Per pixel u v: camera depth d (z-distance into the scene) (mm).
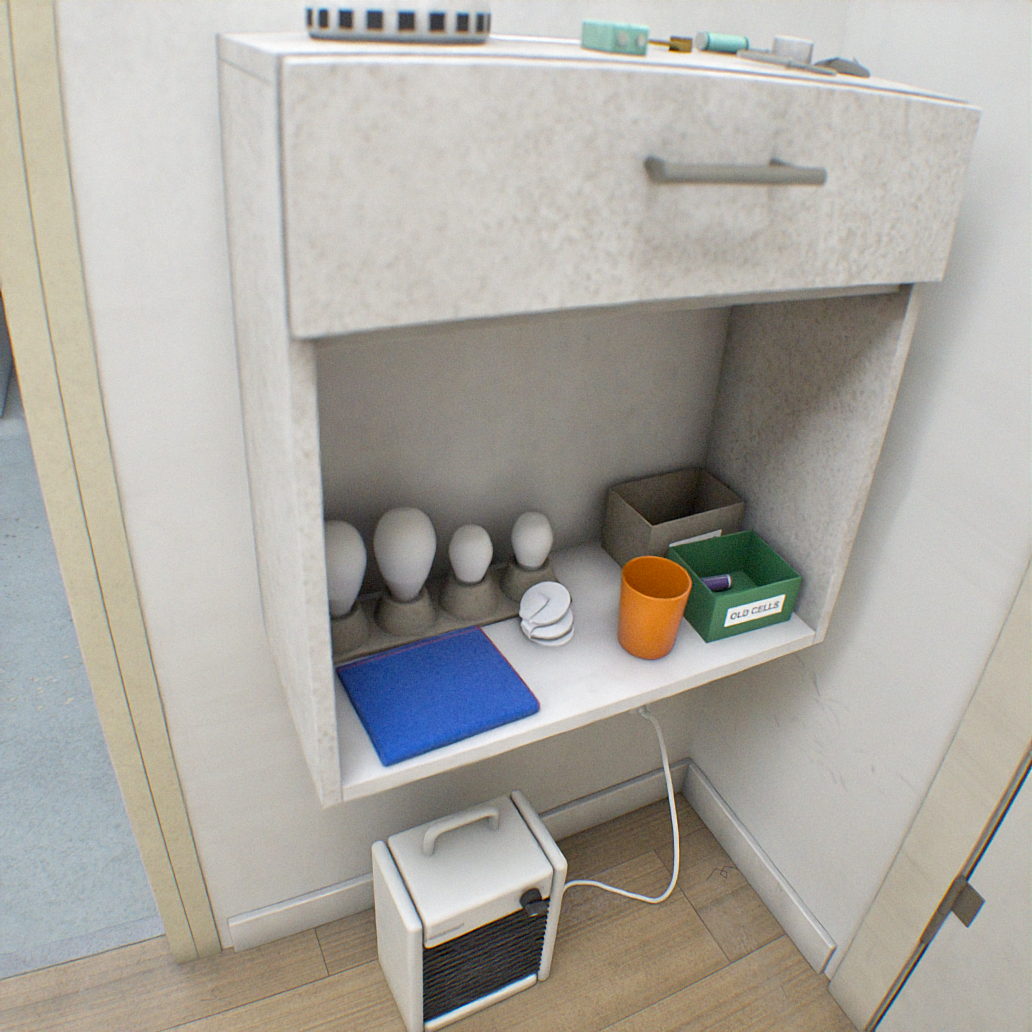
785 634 809
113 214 565
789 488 818
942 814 790
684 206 491
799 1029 949
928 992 847
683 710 1171
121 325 605
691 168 441
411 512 736
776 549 851
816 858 1002
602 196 464
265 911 981
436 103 399
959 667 766
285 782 903
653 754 1192
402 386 730
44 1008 897
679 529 841
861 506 748
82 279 573
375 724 668
